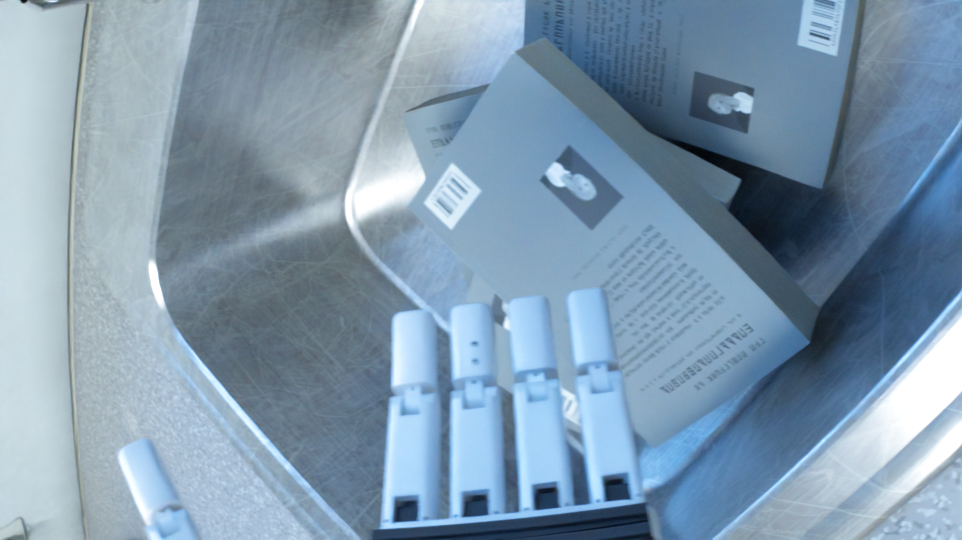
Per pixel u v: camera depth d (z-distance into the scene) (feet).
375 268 1.934
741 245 1.038
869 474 0.722
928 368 0.651
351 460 1.518
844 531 0.753
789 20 1.023
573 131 1.046
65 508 2.699
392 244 1.889
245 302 1.710
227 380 1.549
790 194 1.244
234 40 1.315
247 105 1.460
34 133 1.554
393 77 1.715
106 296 1.795
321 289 1.825
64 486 2.597
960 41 0.971
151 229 1.502
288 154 1.663
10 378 1.990
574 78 1.077
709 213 1.043
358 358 1.715
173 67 1.273
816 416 0.856
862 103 1.112
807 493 0.777
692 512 1.142
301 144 1.672
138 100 1.386
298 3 1.366
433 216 1.257
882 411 0.695
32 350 2.007
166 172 1.415
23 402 2.107
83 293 1.904
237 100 1.429
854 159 1.151
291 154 1.671
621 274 1.109
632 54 1.225
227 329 1.644
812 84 1.047
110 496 2.404
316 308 1.778
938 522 0.686
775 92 1.094
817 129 1.075
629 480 0.675
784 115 1.102
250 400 1.535
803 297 1.046
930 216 0.942
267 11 1.323
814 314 1.037
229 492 1.694
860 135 1.132
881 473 0.711
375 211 1.890
